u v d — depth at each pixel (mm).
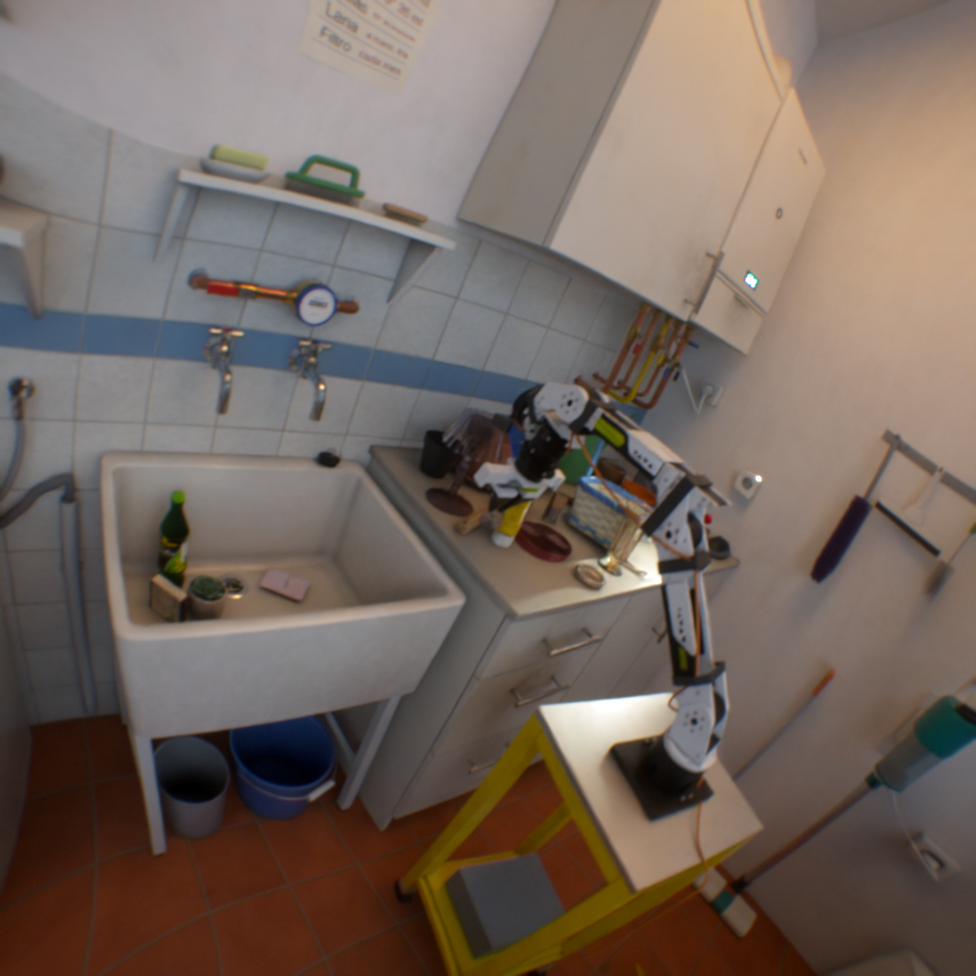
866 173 1174
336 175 837
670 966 1131
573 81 779
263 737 1306
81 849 889
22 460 748
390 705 1094
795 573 1449
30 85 528
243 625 683
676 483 684
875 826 1156
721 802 710
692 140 853
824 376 1364
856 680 1261
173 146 636
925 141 1078
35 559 854
